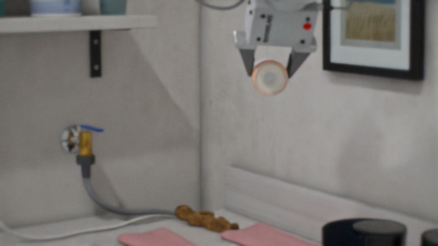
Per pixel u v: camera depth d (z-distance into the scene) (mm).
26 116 1480
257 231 1452
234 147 1631
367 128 1326
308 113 1441
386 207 1306
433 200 1224
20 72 1462
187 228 1506
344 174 1380
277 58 1497
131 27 1420
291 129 1483
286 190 1482
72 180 1554
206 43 1677
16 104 1465
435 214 1223
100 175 1591
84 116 1553
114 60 1577
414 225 1237
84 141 1492
